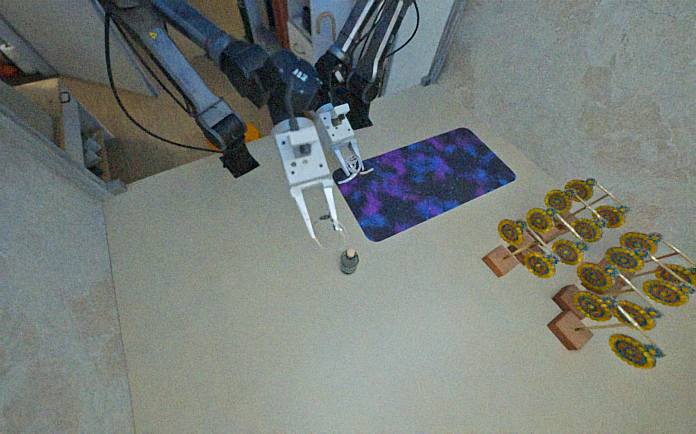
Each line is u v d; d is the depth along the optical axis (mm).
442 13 1499
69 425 316
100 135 1738
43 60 2129
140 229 582
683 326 542
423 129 823
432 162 747
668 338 527
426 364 475
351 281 549
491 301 545
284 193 658
